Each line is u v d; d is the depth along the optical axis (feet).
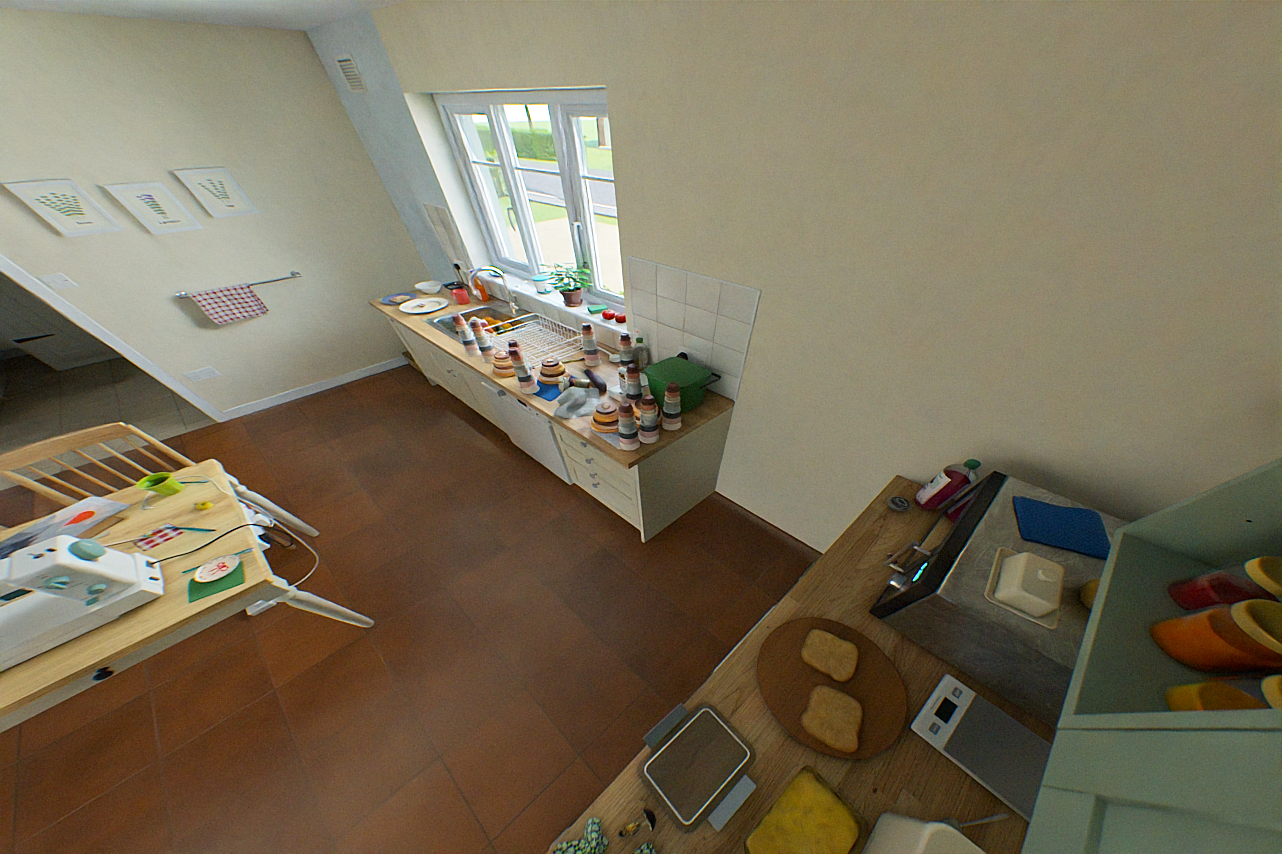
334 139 7.874
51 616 3.484
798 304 4.020
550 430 6.106
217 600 3.844
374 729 4.801
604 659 5.399
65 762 4.567
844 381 4.244
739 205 3.765
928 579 2.618
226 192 7.312
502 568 6.462
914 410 3.928
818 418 4.818
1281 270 2.073
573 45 3.832
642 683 5.175
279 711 4.946
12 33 5.315
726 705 2.773
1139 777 1.059
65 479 8.026
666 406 4.800
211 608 3.827
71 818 4.208
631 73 3.638
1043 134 2.301
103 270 6.996
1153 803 0.991
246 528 4.544
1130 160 2.162
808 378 4.532
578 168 5.459
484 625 5.757
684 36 3.173
